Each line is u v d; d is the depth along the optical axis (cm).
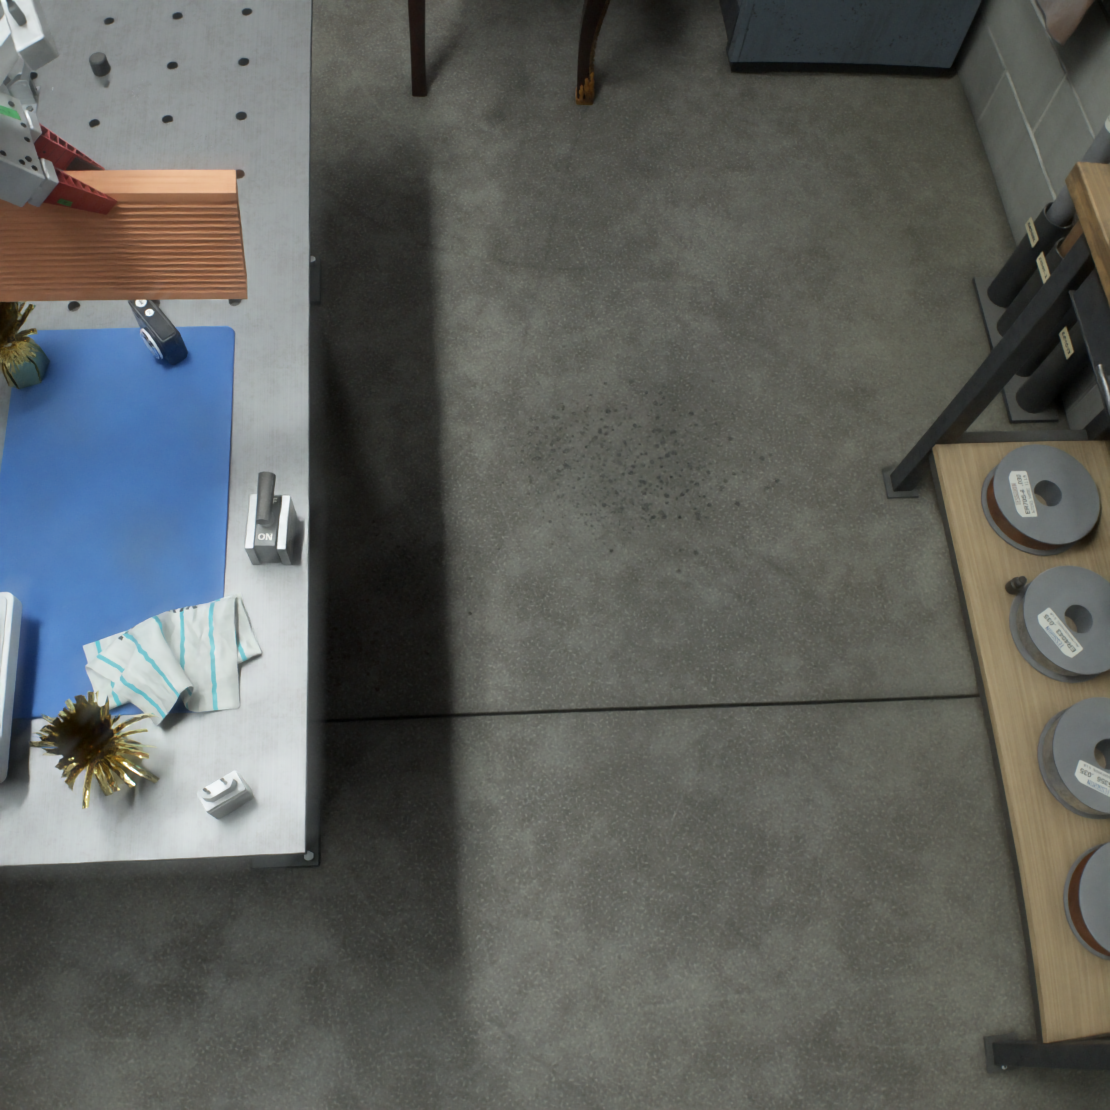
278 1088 185.0
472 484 225.2
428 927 194.2
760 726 207.0
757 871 197.5
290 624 123.8
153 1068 186.1
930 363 235.1
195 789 117.2
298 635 123.3
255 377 135.3
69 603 124.4
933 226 248.2
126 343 136.6
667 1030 188.1
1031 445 197.3
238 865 198.1
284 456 131.4
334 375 234.5
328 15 271.4
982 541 196.5
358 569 218.5
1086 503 193.2
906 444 228.2
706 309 240.1
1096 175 142.2
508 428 229.8
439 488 224.9
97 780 109.7
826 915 194.8
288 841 115.2
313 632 213.8
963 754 205.0
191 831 115.6
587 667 211.1
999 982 190.3
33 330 126.3
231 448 131.8
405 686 209.8
